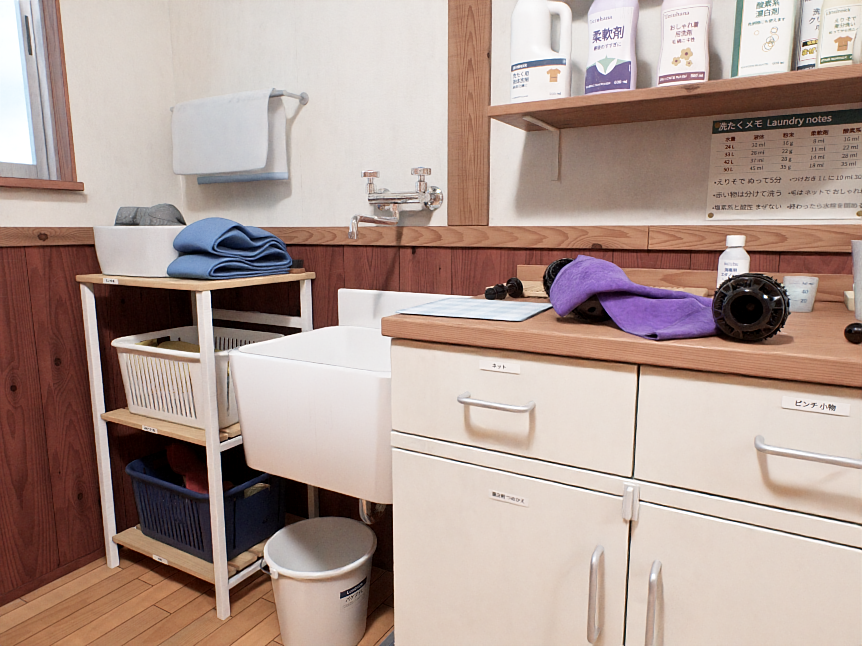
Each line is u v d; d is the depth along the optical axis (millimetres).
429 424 906
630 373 743
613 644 806
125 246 1527
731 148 1146
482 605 904
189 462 1827
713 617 735
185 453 1838
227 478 1822
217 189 1866
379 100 1526
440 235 1472
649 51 1196
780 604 695
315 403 1187
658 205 1228
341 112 1590
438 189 1471
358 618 1399
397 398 929
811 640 684
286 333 1795
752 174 1135
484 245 1417
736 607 720
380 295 1573
